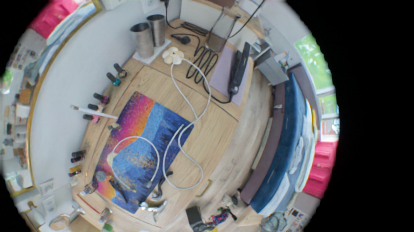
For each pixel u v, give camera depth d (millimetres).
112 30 163
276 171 568
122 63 310
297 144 470
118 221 285
